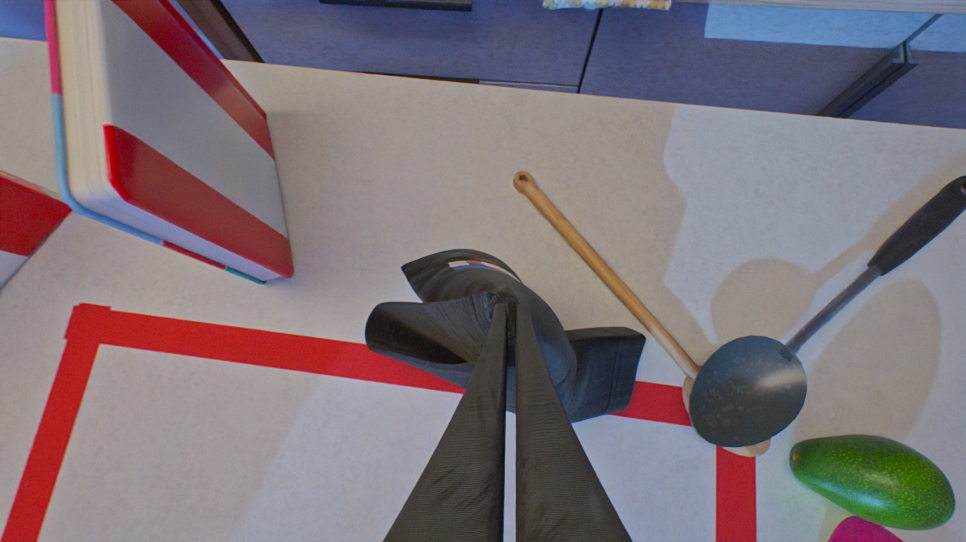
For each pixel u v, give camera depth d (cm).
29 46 48.4
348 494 37.5
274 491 37.8
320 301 41.2
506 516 36.7
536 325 17.8
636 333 34.6
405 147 44.1
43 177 45.0
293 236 42.6
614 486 36.9
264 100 45.9
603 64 56.0
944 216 38.9
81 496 38.4
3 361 41.1
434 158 43.8
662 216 41.6
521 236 41.7
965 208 39.5
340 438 38.5
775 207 41.4
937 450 36.5
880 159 41.9
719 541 35.7
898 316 38.9
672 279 40.3
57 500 38.4
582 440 37.7
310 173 44.0
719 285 40.0
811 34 48.6
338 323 40.7
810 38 49.1
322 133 44.8
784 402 35.2
